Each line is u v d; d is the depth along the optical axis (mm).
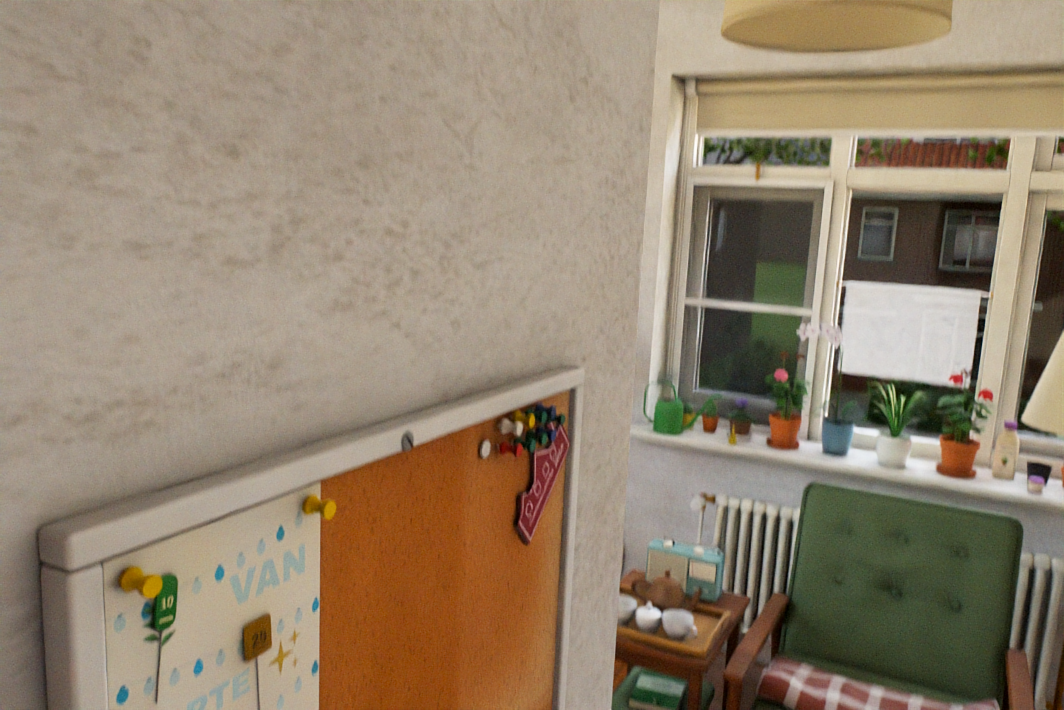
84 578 277
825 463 3147
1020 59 2801
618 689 2644
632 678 2688
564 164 591
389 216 424
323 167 377
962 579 2583
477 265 504
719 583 2634
